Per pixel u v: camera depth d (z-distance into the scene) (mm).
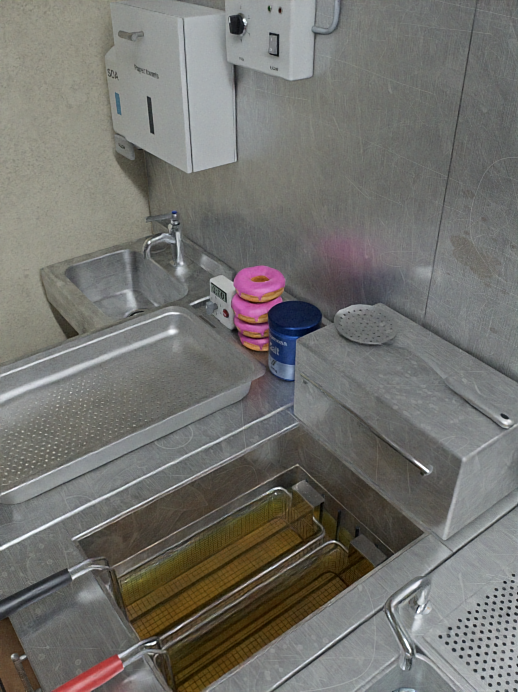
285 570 1061
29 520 995
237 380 1266
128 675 797
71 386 1263
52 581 859
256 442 1134
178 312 1391
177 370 1303
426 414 936
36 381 1259
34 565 928
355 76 1063
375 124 1064
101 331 1309
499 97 866
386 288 1182
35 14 1481
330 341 1088
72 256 1830
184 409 1108
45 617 861
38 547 954
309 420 1152
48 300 1850
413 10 928
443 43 907
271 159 1329
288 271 1421
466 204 972
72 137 1669
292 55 1095
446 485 907
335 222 1234
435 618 857
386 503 1031
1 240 1684
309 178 1251
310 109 1180
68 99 1618
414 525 989
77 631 845
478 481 923
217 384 1267
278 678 793
